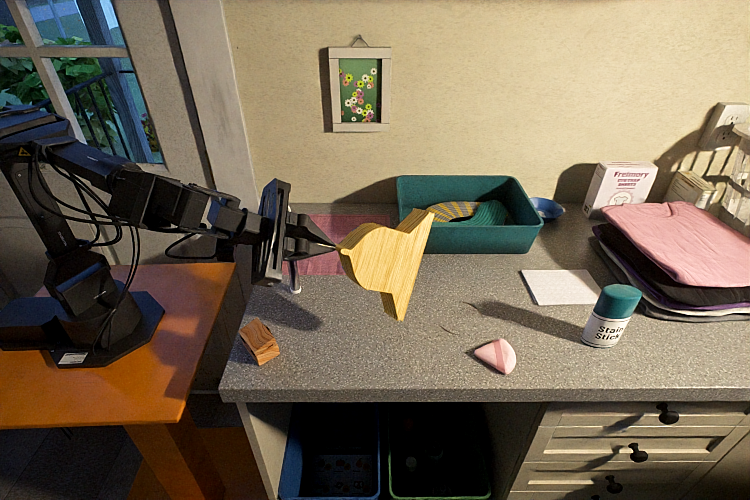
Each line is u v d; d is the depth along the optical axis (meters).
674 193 1.101
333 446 1.508
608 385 0.681
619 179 1.032
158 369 0.766
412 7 0.887
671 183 1.114
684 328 0.785
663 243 0.832
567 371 0.703
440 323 0.792
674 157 1.099
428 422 1.545
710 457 0.897
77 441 1.532
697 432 0.836
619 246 0.869
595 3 0.885
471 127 1.046
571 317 0.807
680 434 0.840
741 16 0.901
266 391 0.676
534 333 0.773
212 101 0.985
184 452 1.084
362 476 1.423
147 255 1.286
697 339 0.763
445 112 1.023
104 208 0.607
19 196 0.643
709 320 0.787
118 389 0.730
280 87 0.984
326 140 1.064
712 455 0.892
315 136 1.057
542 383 0.683
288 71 0.963
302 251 0.559
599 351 0.739
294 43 0.927
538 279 0.890
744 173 1.040
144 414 0.691
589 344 0.745
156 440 1.020
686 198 1.057
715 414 0.801
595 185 1.066
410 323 0.792
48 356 0.789
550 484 0.969
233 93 0.974
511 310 0.822
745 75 0.975
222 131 1.029
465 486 1.250
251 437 0.835
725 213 1.036
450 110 1.020
